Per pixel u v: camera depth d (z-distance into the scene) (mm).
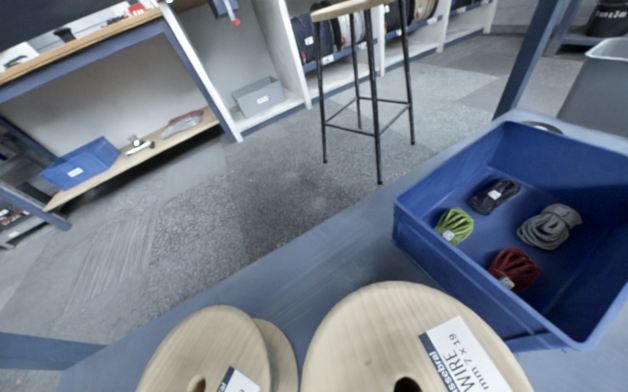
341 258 474
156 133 1627
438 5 1632
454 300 238
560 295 312
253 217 924
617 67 498
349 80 1640
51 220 1224
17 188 1276
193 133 1377
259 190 1048
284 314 418
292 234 804
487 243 406
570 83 1035
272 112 1532
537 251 369
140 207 1251
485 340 206
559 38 1210
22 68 799
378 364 217
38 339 399
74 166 1241
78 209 1500
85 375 418
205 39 1517
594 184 357
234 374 258
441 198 502
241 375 256
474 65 1476
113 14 1308
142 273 857
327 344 243
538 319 203
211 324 313
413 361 211
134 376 395
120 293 809
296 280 464
